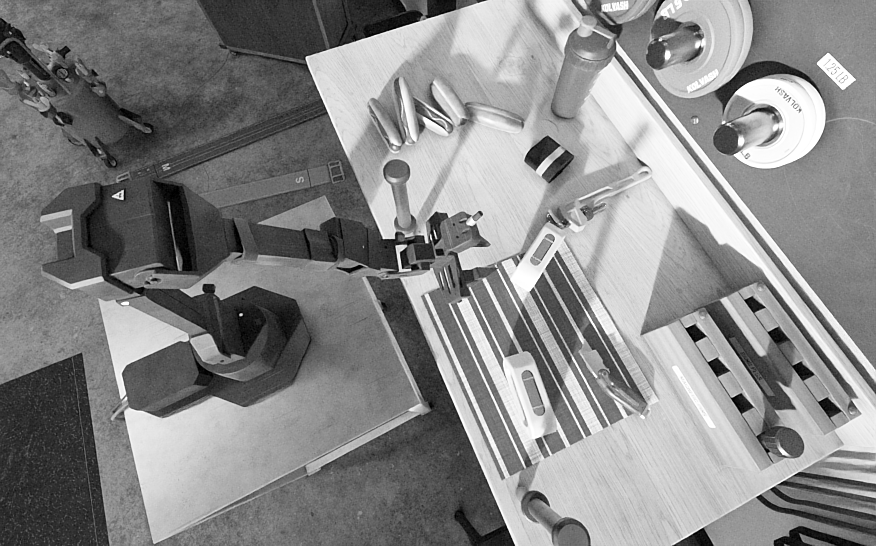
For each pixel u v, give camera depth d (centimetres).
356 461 151.1
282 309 75.6
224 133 201.3
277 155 197.2
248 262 41.8
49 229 182.3
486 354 75.9
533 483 68.7
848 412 64.1
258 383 70.9
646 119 84.7
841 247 61.8
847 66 52.8
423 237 61.2
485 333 77.3
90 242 33.3
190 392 69.1
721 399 64.6
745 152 66.0
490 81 98.9
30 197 187.8
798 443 58.5
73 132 177.7
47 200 187.4
